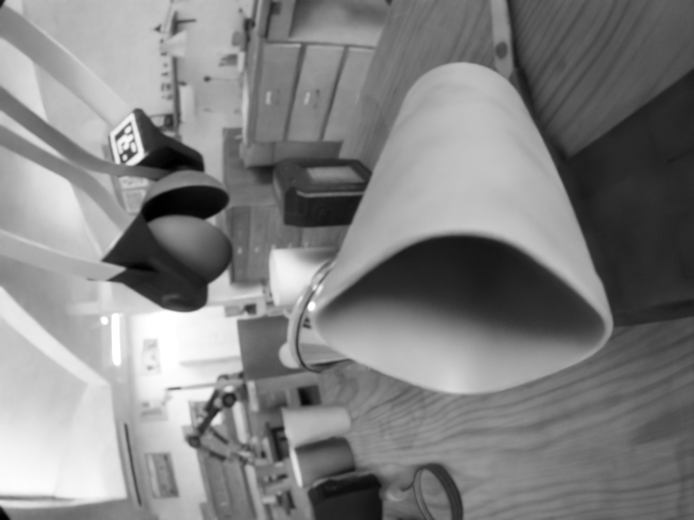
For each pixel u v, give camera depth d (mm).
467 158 77
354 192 375
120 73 1919
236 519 4412
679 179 72
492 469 256
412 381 114
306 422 560
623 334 155
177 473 4530
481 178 72
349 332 109
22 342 2430
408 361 116
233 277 3033
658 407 130
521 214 66
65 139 91
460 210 64
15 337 2309
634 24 120
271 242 2742
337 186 378
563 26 162
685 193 70
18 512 1169
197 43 1966
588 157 106
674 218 74
